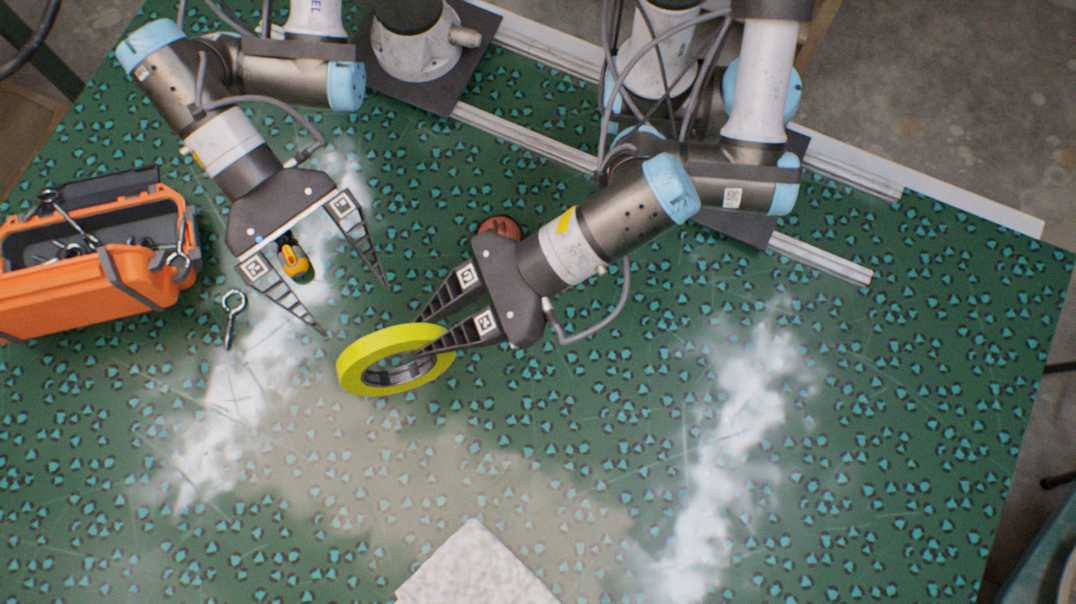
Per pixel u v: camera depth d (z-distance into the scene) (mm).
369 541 1007
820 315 1084
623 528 1008
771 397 1053
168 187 1148
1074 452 1922
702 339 1076
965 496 1015
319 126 1173
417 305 1094
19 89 1905
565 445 1038
